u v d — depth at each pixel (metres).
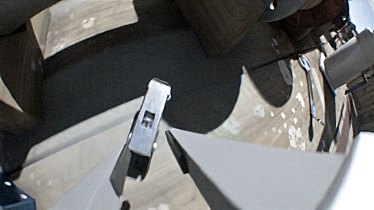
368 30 0.142
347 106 2.346
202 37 0.166
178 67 0.156
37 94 0.086
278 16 0.138
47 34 0.114
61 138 0.096
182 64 0.158
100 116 0.115
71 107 0.107
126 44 0.147
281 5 0.127
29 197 0.056
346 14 0.283
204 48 0.170
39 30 0.091
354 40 0.195
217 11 0.127
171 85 0.147
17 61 0.054
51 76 0.105
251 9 0.112
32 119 0.073
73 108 0.107
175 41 0.166
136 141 0.098
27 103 0.067
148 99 0.110
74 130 0.104
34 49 0.083
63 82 0.109
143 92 0.136
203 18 0.150
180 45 0.166
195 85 0.155
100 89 0.122
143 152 0.097
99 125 0.113
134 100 0.130
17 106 0.052
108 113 0.119
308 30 0.253
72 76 0.115
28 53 0.071
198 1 0.146
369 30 0.138
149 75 0.143
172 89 0.146
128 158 0.055
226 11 0.117
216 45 0.151
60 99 0.104
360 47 0.177
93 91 0.119
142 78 0.139
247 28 0.143
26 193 0.057
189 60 0.163
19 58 0.057
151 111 0.108
